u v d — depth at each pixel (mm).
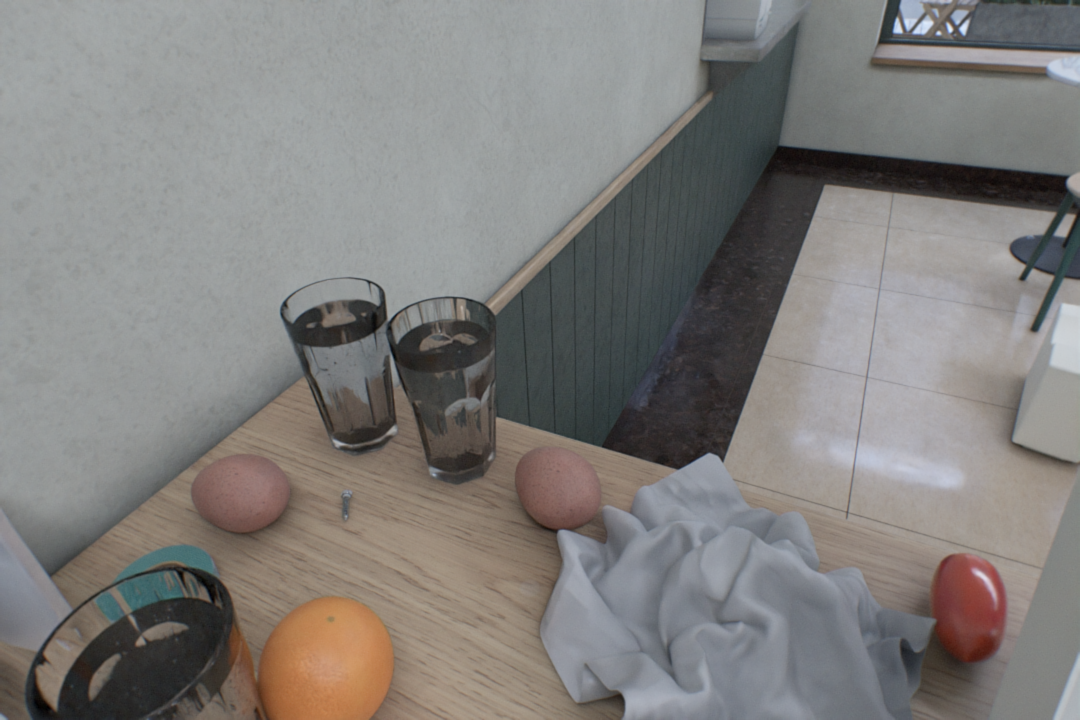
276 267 648
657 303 2030
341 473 576
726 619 390
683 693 344
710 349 2320
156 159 515
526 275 1126
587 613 428
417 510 539
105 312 505
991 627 401
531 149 1080
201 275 574
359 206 737
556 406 1419
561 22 1076
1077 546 214
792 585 390
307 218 671
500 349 1110
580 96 1208
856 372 2187
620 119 1421
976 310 2471
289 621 379
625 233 1587
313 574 491
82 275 484
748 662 377
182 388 582
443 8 793
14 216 437
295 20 604
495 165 987
